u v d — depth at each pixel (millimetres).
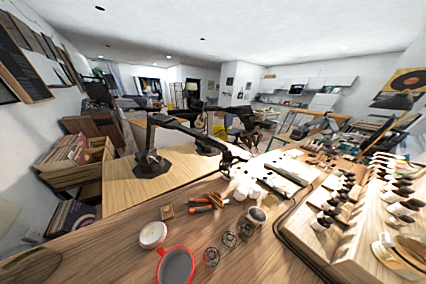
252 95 5623
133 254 335
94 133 1561
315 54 3282
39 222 766
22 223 675
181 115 3236
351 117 2354
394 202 395
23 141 868
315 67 4011
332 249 334
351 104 3628
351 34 2126
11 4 1352
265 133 3590
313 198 495
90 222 1032
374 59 3083
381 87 2105
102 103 2892
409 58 1834
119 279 291
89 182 1041
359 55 3188
